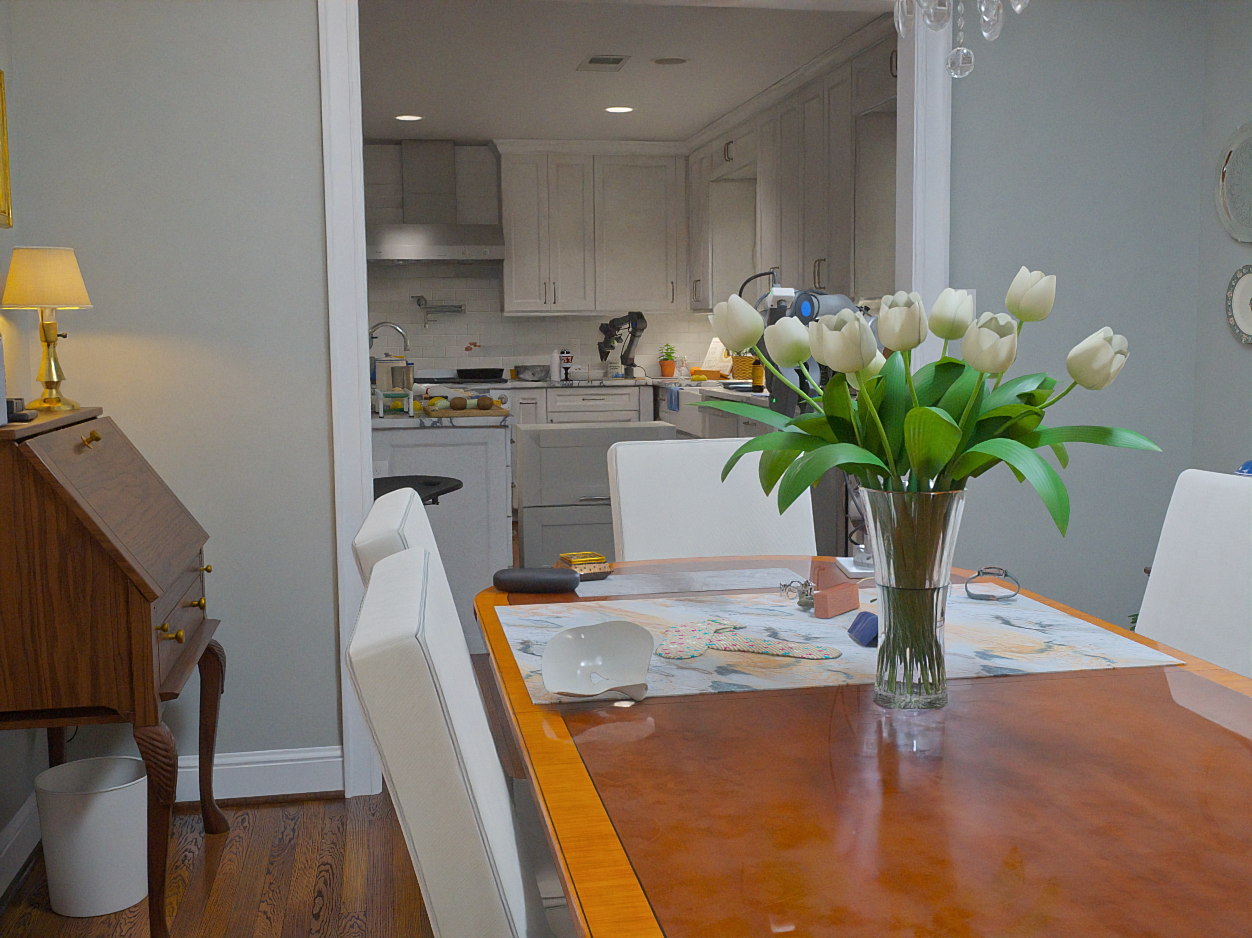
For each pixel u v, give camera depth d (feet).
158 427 11.242
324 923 9.251
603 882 3.794
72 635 8.281
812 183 20.846
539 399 27.912
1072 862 3.903
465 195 29.240
